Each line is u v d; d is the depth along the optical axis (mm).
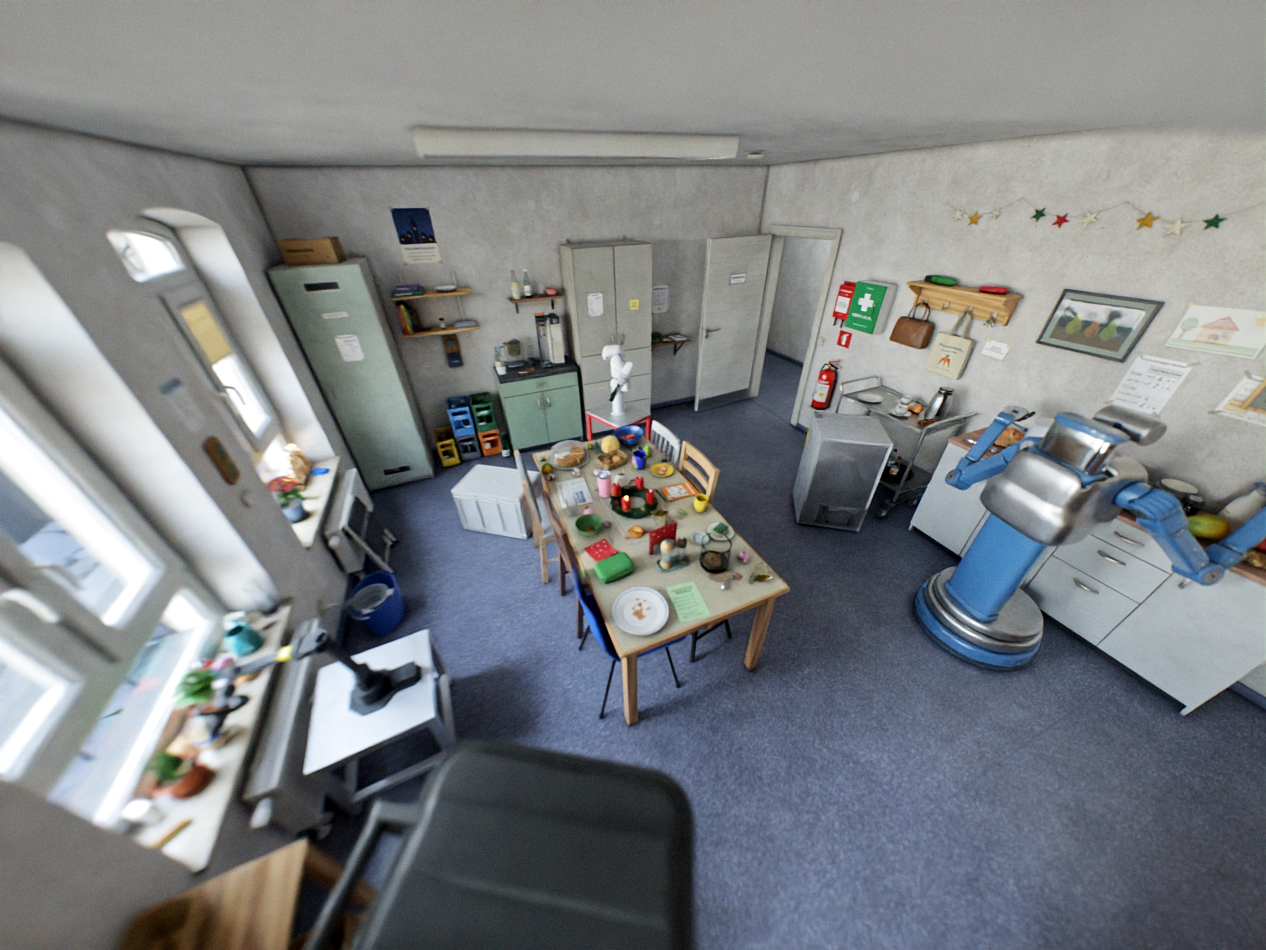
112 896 1048
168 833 1335
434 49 175
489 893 829
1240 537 1811
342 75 207
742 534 3377
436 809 931
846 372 4088
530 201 3716
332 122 1494
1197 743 2046
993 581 2235
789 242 6250
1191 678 2082
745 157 3405
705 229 4468
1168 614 2105
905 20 158
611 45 176
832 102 301
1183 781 1918
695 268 4652
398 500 3872
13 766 1103
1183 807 1838
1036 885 1644
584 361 4221
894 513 3552
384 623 2619
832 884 1659
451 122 1556
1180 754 2008
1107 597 2309
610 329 4154
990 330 2906
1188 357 2140
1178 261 2100
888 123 1863
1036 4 148
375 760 2067
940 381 3293
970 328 3016
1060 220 2446
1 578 1181
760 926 1569
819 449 3045
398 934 787
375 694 1792
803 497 3323
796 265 6229
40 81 938
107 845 1065
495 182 3549
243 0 129
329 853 1775
